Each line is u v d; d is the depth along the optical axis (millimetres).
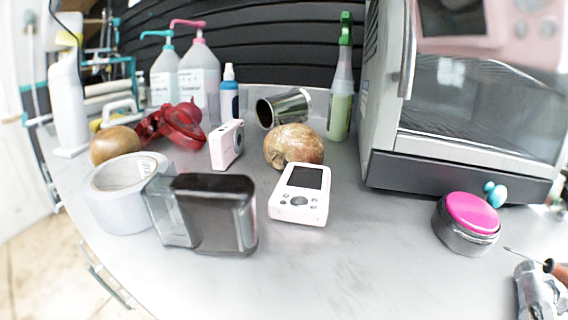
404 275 116
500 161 150
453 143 174
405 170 200
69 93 230
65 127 237
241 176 133
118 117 451
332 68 586
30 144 641
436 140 180
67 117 237
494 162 155
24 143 581
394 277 116
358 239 159
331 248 150
